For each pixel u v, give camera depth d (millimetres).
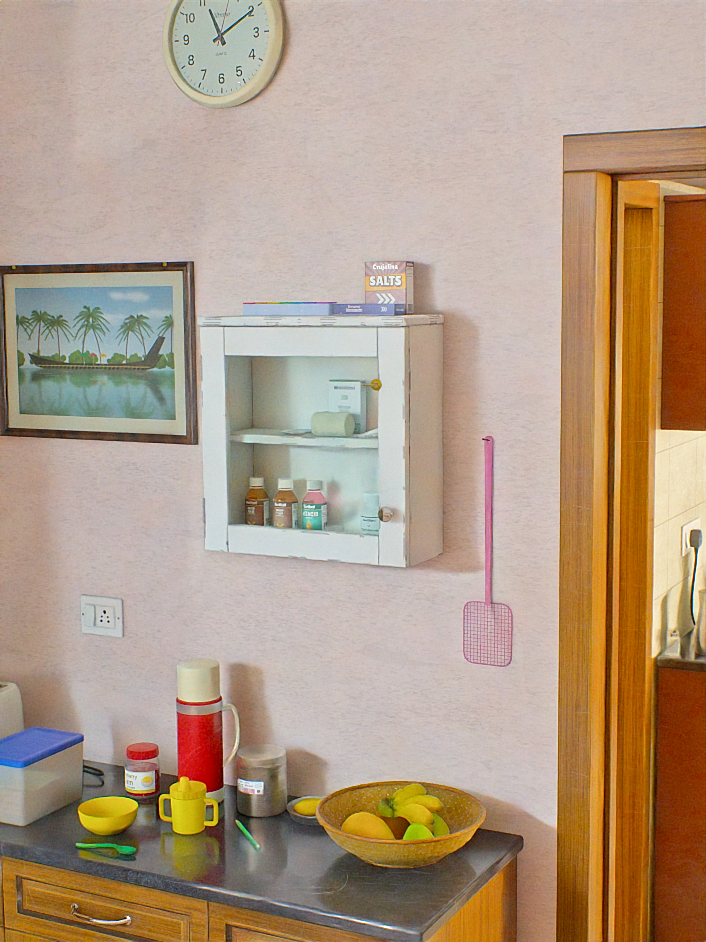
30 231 3170
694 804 3957
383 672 2886
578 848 2724
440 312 2742
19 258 3193
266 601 2995
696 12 2462
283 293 2895
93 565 3193
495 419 2715
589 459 2628
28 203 3164
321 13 2787
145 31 2976
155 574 3117
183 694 2916
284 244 2881
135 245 3046
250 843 2736
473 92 2663
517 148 2636
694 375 3826
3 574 3317
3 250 3211
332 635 2931
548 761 2742
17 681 3332
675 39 2483
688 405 3842
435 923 2400
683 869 3993
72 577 3224
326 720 2960
